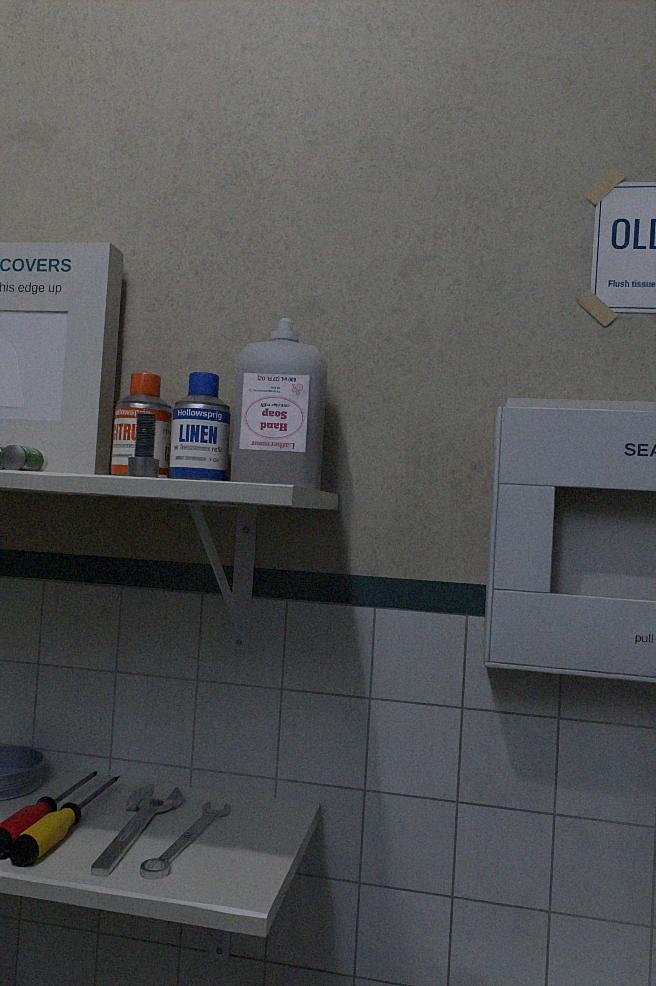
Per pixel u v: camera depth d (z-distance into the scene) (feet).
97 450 2.893
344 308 2.914
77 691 3.049
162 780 2.969
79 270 2.921
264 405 2.646
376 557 2.852
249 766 2.908
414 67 2.902
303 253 2.952
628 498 2.664
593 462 2.548
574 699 2.702
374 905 2.801
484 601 2.771
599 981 2.650
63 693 3.060
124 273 3.087
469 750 2.761
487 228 2.827
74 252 2.927
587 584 2.678
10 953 3.055
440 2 2.894
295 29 2.996
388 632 2.832
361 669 2.845
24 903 3.053
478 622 2.774
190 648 2.970
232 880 2.227
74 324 2.915
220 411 2.715
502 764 2.738
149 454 2.335
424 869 2.773
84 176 3.137
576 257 2.764
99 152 3.129
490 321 2.811
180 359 3.027
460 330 2.829
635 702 2.665
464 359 2.822
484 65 2.854
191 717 2.958
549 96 2.805
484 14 2.862
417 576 2.821
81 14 3.169
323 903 2.835
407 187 2.888
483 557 2.780
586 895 2.669
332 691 2.862
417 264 2.869
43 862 2.270
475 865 2.741
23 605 3.108
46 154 3.173
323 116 2.960
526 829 2.714
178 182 3.060
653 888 2.630
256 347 2.673
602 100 2.770
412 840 2.785
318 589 2.885
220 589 2.955
